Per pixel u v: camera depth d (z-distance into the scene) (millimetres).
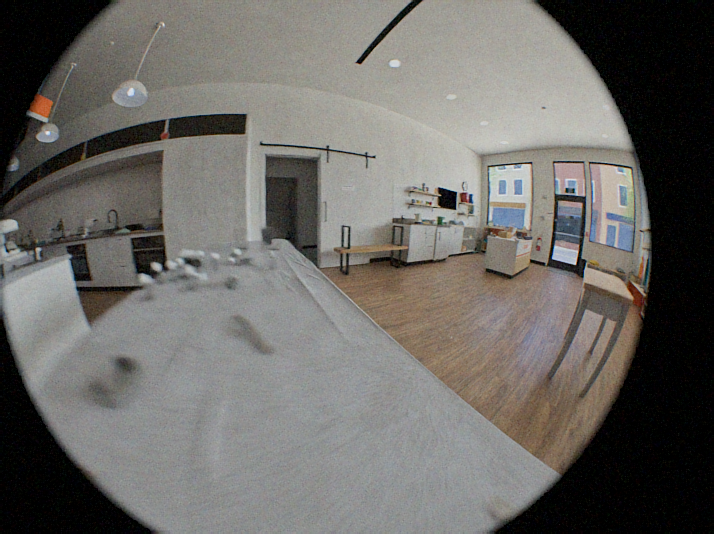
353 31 1379
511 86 1412
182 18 695
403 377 245
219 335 343
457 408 166
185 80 1876
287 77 2395
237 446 131
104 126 1526
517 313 1447
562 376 468
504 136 3072
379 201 3726
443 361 1068
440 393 200
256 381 239
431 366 1044
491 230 4982
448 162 4280
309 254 4725
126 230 1864
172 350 268
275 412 189
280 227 7089
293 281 690
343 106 3061
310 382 246
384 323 1654
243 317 416
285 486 93
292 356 304
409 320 1673
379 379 247
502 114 2270
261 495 79
